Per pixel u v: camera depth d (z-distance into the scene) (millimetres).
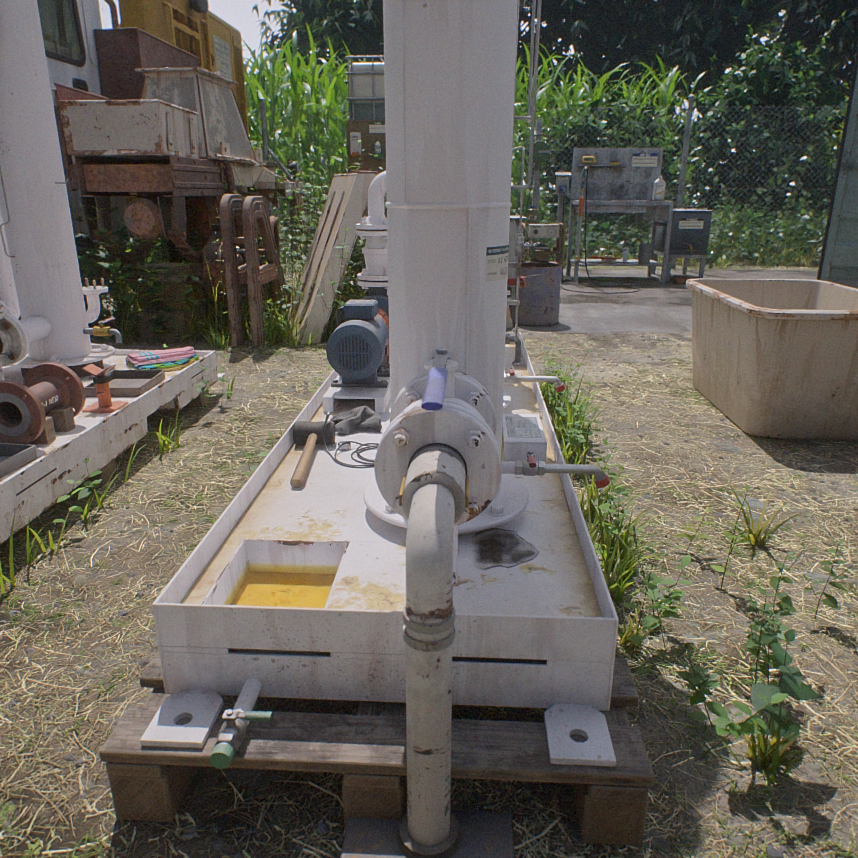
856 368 2528
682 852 998
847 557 1801
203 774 1130
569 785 1110
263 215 4230
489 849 968
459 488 926
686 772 1135
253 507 1500
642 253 7109
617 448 2550
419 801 933
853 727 1231
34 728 1226
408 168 1194
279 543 1361
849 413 2597
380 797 1001
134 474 2323
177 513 2043
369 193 2516
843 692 1316
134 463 2417
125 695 1307
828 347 2497
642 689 1324
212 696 1092
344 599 1163
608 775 962
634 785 965
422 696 877
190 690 1105
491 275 1256
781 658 1112
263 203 4206
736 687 1329
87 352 2823
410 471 969
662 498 2146
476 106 1148
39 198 2556
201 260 4388
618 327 4803
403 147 1187
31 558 1793
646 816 1055
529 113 1345
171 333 4272
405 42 1135
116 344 4282
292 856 991
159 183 3990
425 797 928
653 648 1442
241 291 5175
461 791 1099
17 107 2449
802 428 2632
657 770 1139
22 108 2456
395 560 1286
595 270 8238
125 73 4775
